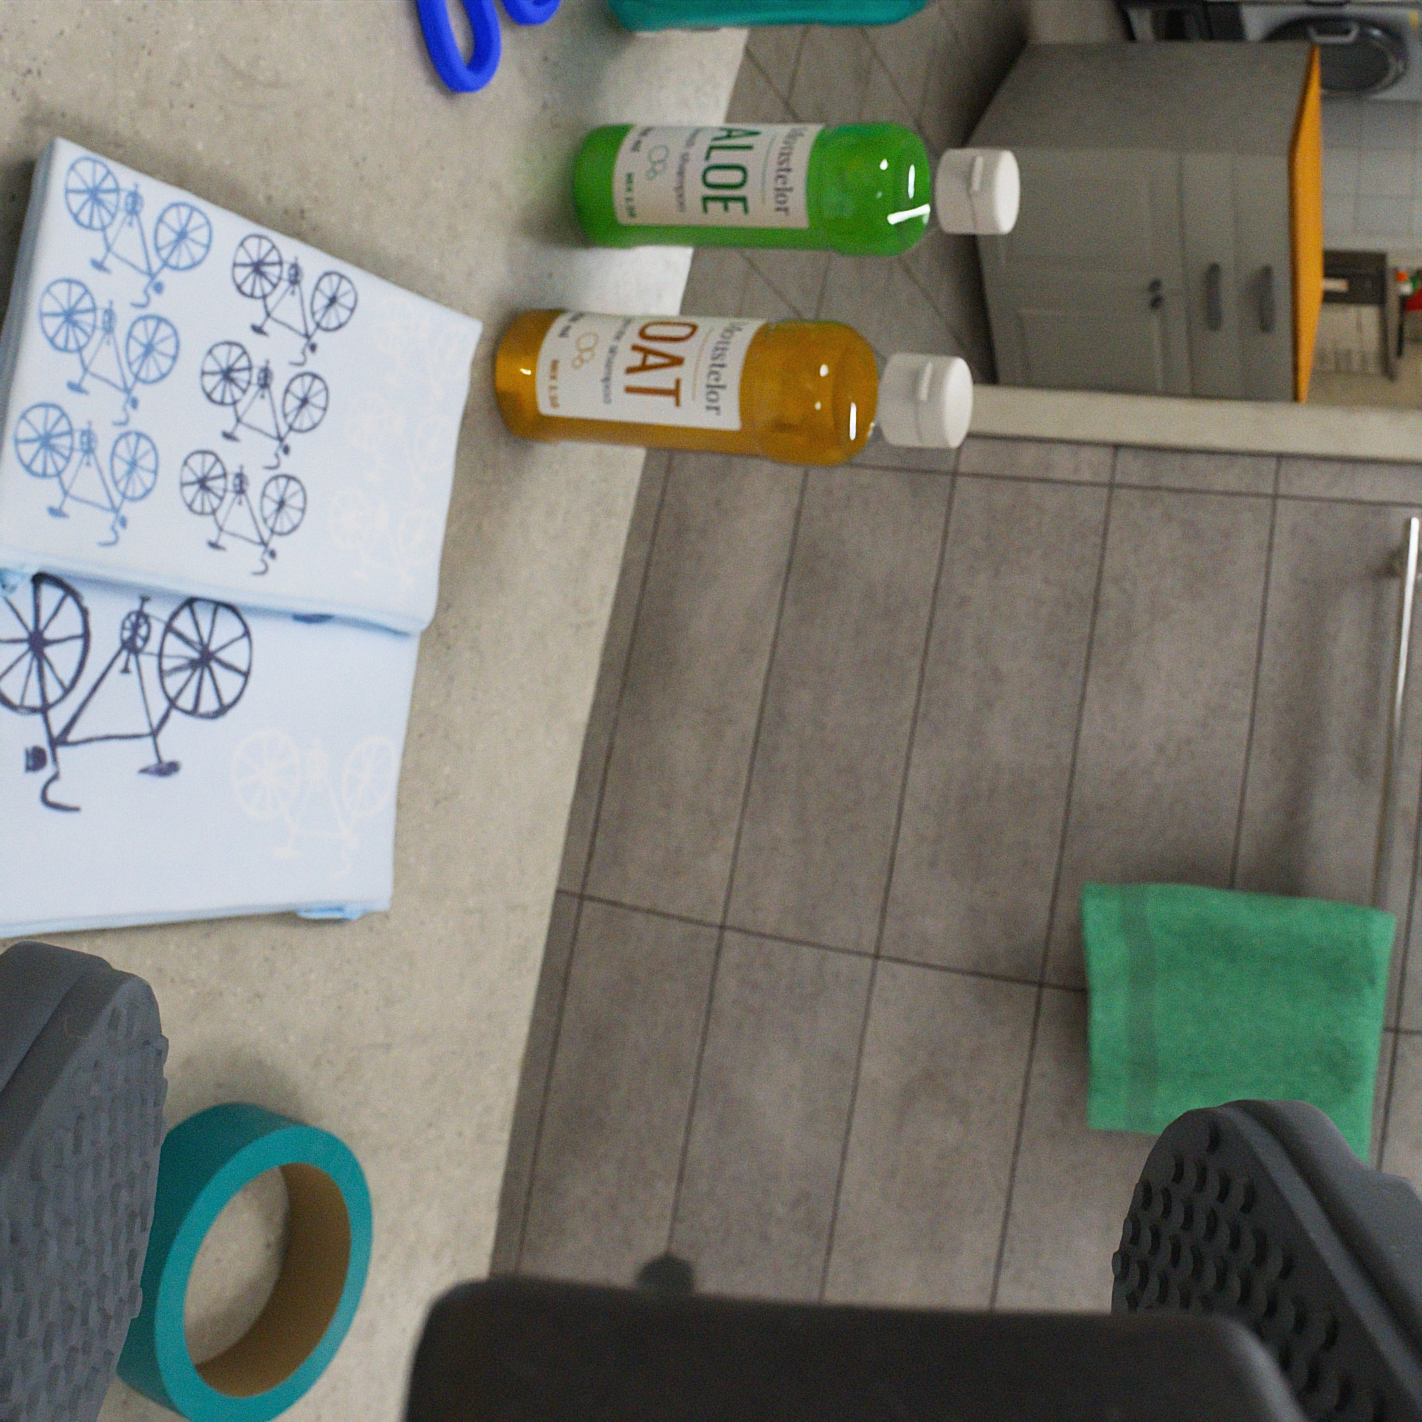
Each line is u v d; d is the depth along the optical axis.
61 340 0.317
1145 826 1.676
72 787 0.329
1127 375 3.829
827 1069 1.652
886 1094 1.626
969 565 1.847
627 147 0.557
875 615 1.852
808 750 1.807
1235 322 3.654
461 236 0.499
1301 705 1.684
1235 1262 0.108
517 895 0.540
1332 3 4.706
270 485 0.396
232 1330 0.376
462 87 0.482
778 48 2.573
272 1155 0.371
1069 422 1.872
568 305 0.566
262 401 0.391
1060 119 3.640
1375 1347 0.088
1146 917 1.542
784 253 2.645
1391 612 1.698
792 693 1.840
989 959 1.659
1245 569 1.761
